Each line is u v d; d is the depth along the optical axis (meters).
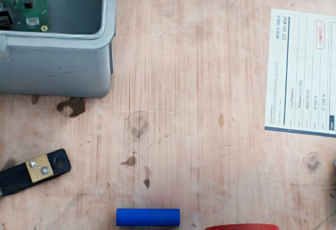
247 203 0.719
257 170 0.730
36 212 0.703
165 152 0.730
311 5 0.791
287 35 0.778
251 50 0.770
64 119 0.734
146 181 0.720
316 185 0.729
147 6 0.778
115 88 0.747
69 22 0.760
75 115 0.736
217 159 0.731
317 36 0.780
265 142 0.740
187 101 0.748
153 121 0.739
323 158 0.739
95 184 0.715
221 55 0.766
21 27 0.751
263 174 0.729
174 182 0.721
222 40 0.771
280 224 0.715
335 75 0.767
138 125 0.737
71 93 0.725
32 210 0.703
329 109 0.755
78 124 0.733
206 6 0.782
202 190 0.720
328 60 0.772
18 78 0.684
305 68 0.767
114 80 0.750
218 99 0.751
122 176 0.720
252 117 0.747
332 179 0.732
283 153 0.737
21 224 0.699
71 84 0.697
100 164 0.722
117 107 0.741
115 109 0.740
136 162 0.725
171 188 0.719
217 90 0.754
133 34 0.767
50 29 0.756
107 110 0.739
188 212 0.713
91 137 0.730
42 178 0.699
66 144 0.726
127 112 0.740
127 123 0.737
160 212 0.693
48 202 0.707
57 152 0.714
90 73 0.664
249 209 0.718
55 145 0.725
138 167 0.723
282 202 0.722
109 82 0.724
